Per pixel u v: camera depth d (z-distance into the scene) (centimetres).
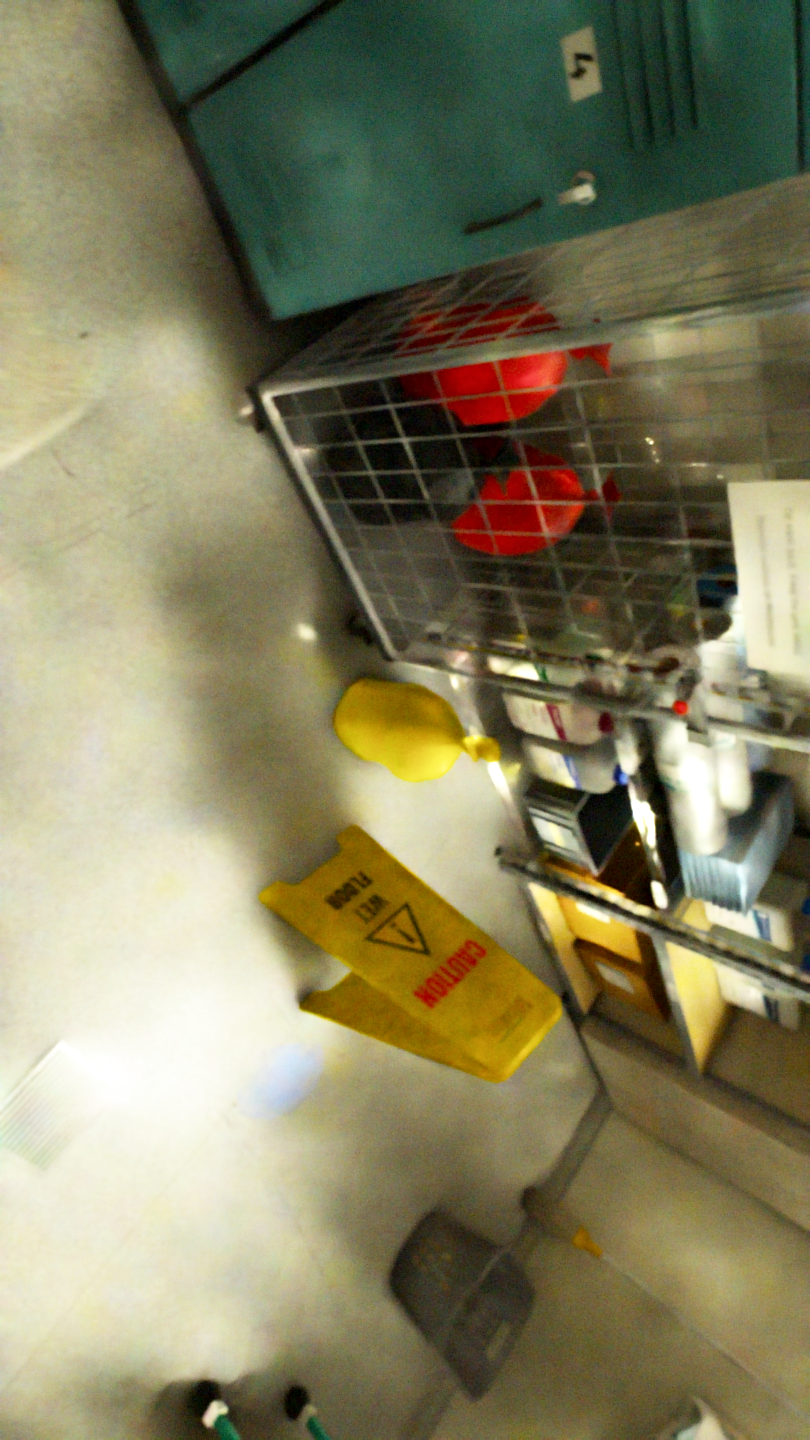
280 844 164.6
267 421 126.0
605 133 77.0
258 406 124.6
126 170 113.6
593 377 150.0
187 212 121.3
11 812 122.1
